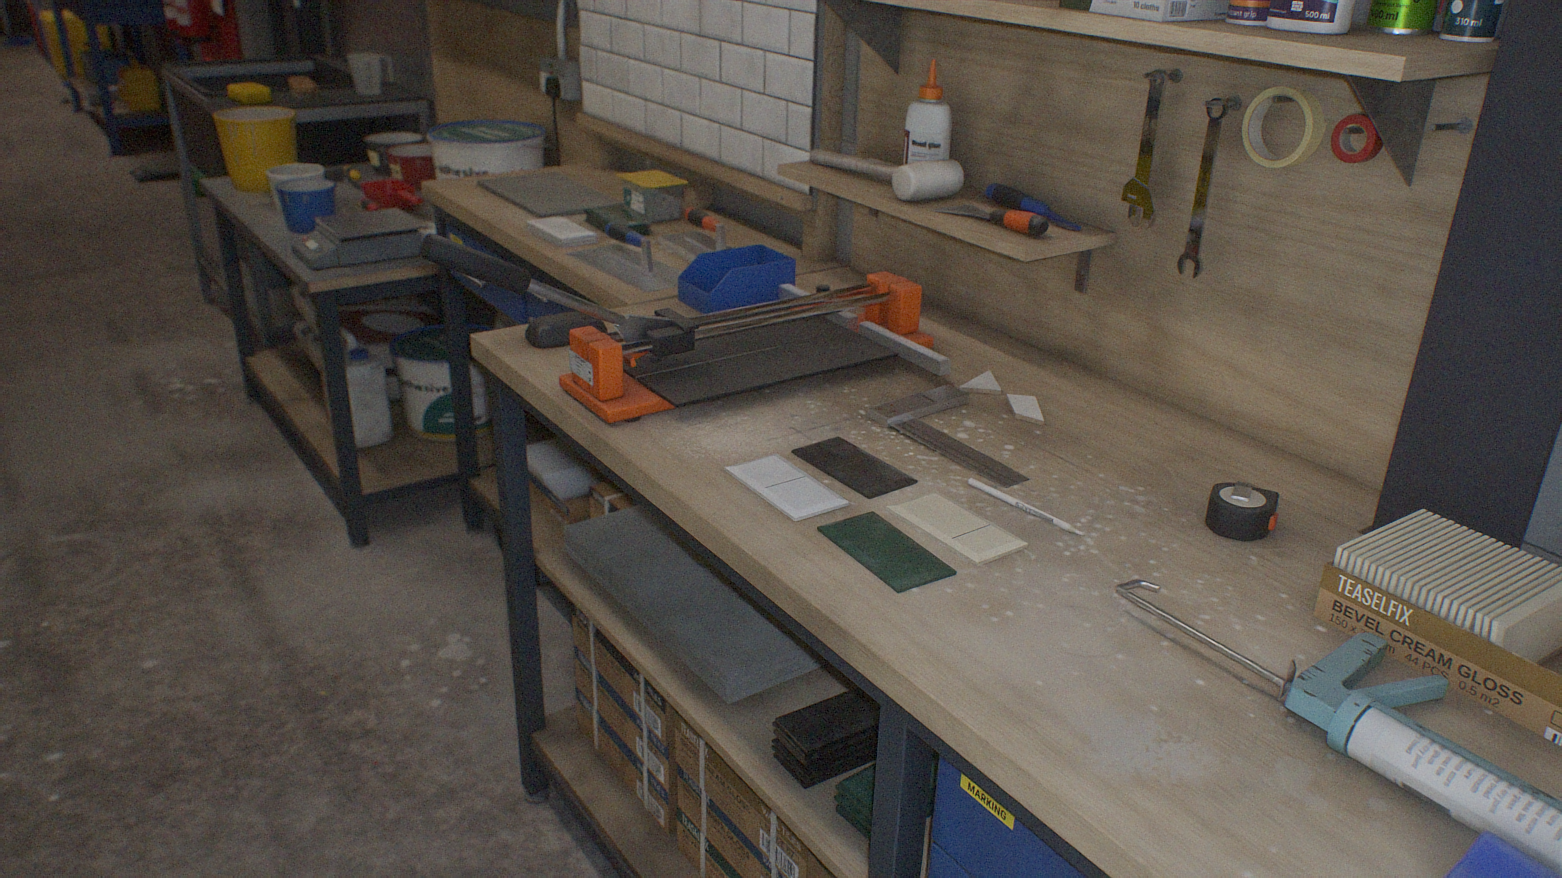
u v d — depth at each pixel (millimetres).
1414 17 1250
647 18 2540
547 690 2545
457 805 2226
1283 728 1049
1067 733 1035
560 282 2294
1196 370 1655
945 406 1655
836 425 1602
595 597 1915
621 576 1883
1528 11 1126
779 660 1705
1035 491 1444
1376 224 1401
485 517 3212
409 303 3711
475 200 2622
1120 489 1456
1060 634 1171
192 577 2905
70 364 4091
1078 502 1422
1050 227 1730
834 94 2160
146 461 3453
